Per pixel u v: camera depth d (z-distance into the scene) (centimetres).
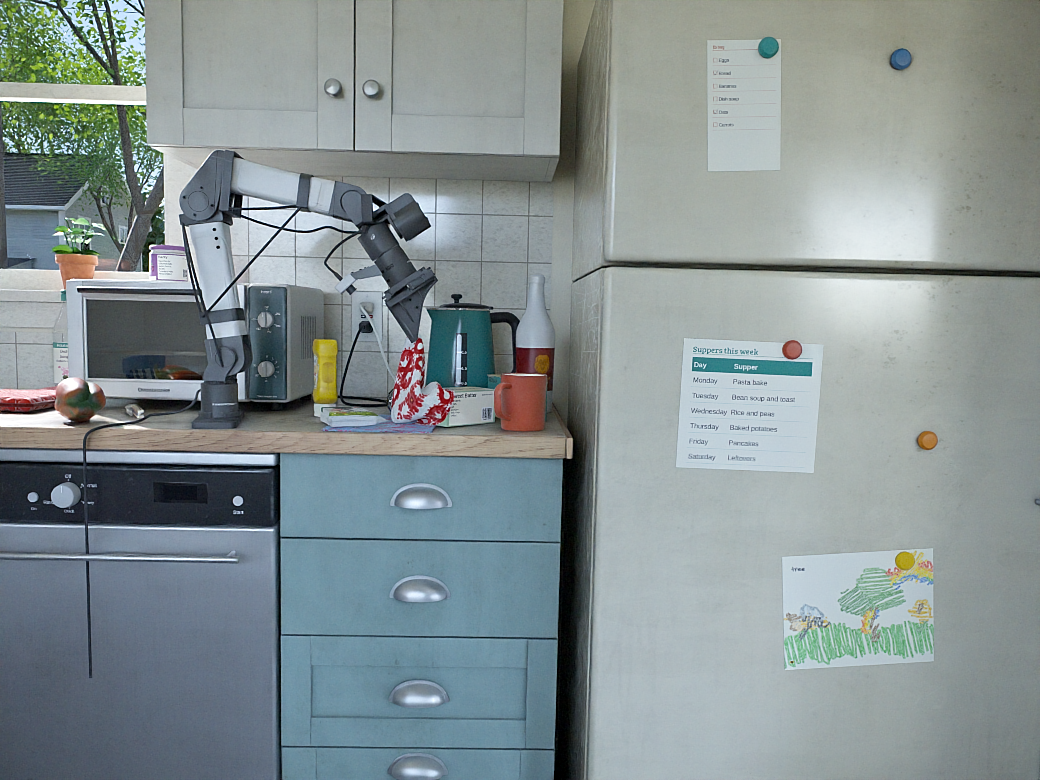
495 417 167.0
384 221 149.4
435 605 146.3
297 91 165.2
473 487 144.4
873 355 131.6
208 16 163.5
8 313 197.5
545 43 164.6
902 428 132.8
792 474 133.2
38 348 199.3
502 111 166.5
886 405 132.4
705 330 130.7
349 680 148.0
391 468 143.8
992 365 132.2
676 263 132.3
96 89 205.1
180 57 163.4
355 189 145.9
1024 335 131.8
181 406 173.3
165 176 196.5
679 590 134.6
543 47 164.7
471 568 145.8
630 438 132.0
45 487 141.2
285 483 143.6
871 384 132.1
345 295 199.7
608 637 135.1
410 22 164.5
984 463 133.7
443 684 148.5
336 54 164.0
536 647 147.4
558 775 207.8
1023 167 129.3
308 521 144.3
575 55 195.9
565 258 200.4
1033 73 128.0
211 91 164.9
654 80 126.9
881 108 128.0
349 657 146.8
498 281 200.2
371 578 145.5
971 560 135.2
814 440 132.6
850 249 130.0
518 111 166.5
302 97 165.4
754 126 127.8
